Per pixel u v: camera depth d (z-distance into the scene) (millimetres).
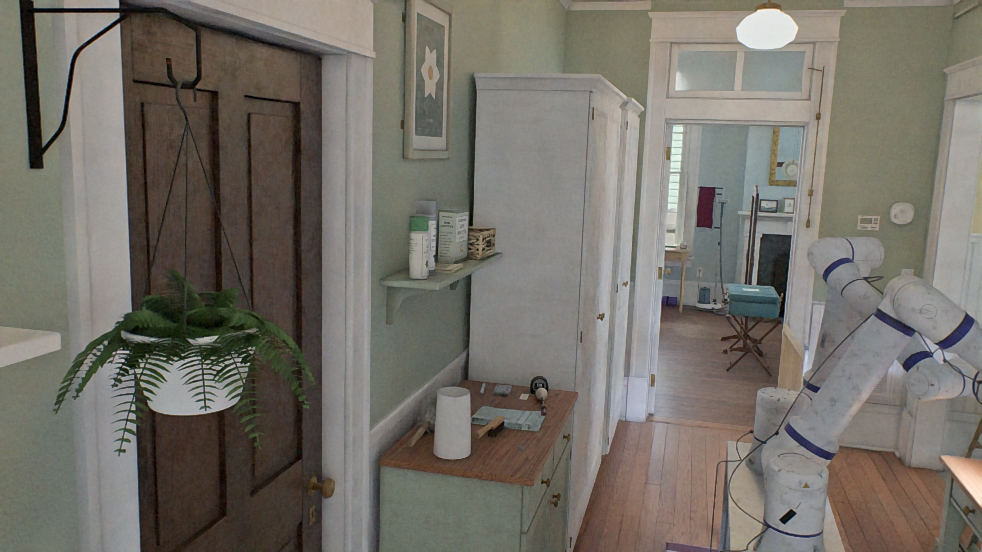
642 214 5192
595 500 4154
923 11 4646
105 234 1235
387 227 2406
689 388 6217
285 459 2048
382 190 2347
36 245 1126
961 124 4442
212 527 1724
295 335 2052
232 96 1677
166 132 1491
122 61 1356
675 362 6983
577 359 3221
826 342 2816
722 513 3161
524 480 2296
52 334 835
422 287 2340
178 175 1534
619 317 4637
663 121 5079
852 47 4764
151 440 1523
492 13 3401
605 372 4297
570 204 3132
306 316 2074
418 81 2543
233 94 1680
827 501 2624
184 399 1038
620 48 5096
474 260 2842
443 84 2790
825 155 4867
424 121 2625
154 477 1540
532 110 3116
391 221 2435
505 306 3260
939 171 4582
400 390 2622
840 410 2263
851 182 4873
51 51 1128
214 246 1676
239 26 1604
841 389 2259
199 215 1608
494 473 2324
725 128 9314
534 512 2443
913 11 4658
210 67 1597
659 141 5103
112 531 1300
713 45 4957
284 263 1957
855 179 4865
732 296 6636
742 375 6645
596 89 3172
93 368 1016
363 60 2116
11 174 1077
